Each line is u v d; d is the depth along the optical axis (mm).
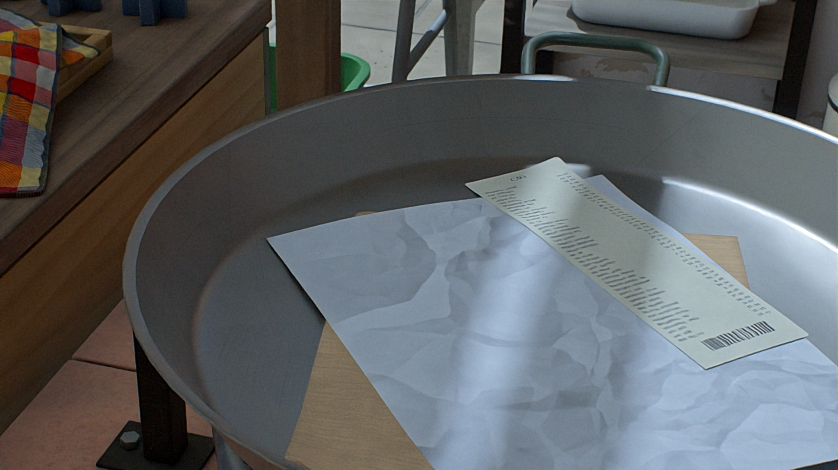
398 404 618
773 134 800
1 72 933
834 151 775
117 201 958
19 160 882
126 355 892
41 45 970
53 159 904
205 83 1084
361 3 3338
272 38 3119
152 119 993
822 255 756
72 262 906
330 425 599
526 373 642
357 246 741
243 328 676
